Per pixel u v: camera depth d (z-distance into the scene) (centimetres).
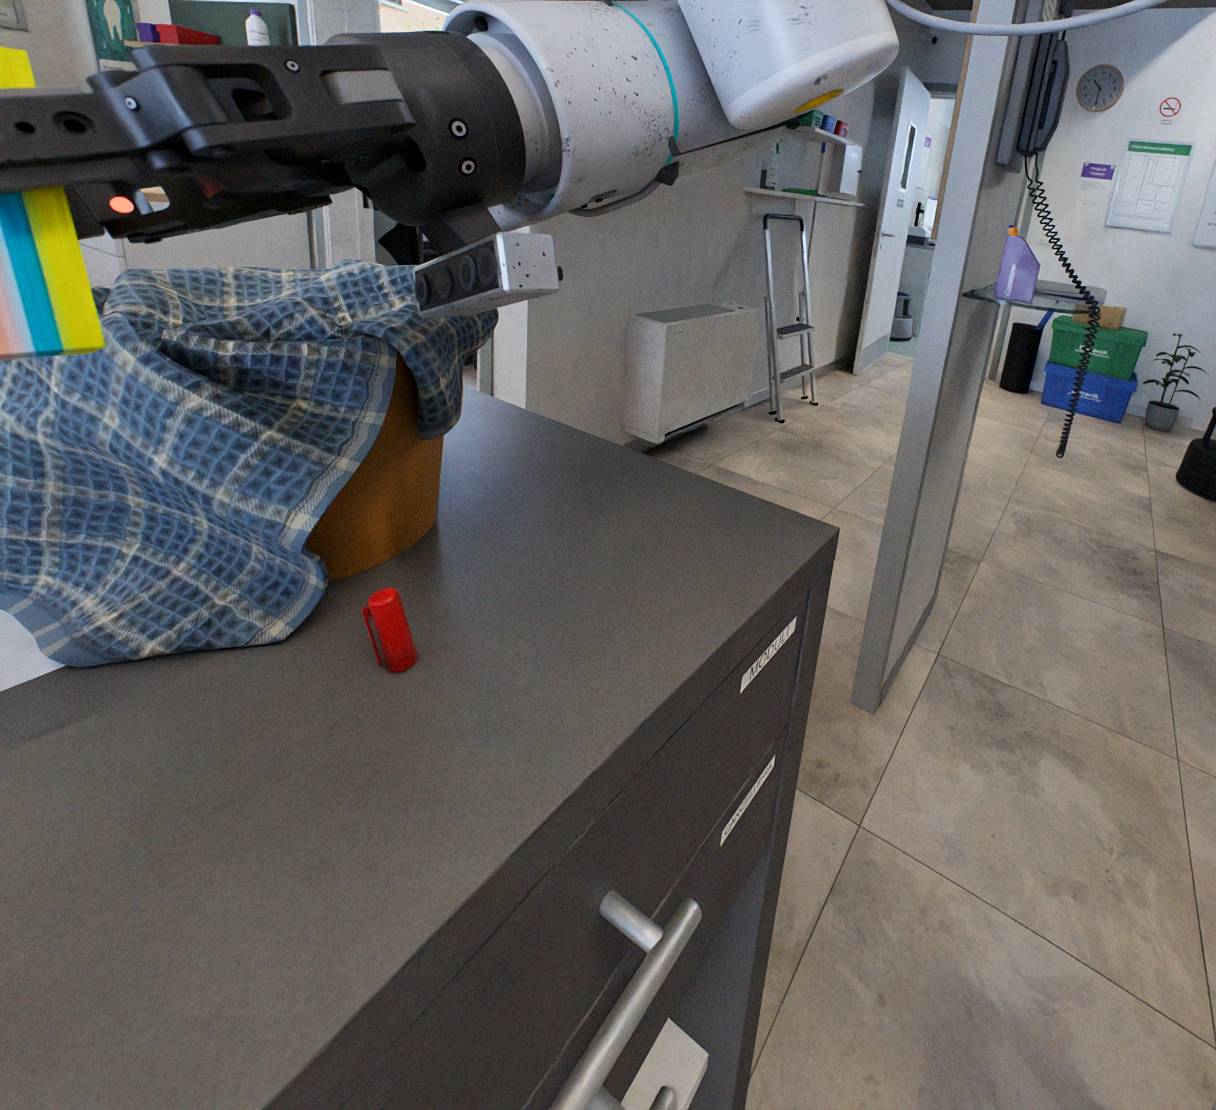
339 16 239.8
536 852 24.7
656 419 255.2
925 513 150.7
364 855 22.8
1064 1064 95.1
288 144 18.7
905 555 140.9
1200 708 170.8
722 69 31.1
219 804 23.9
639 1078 60.5
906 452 136.5
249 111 20.6
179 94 16.3
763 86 30.0
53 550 31.4
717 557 43.8
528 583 38.2
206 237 230.0
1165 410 420.2
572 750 27.7
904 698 159.2
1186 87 412.9
